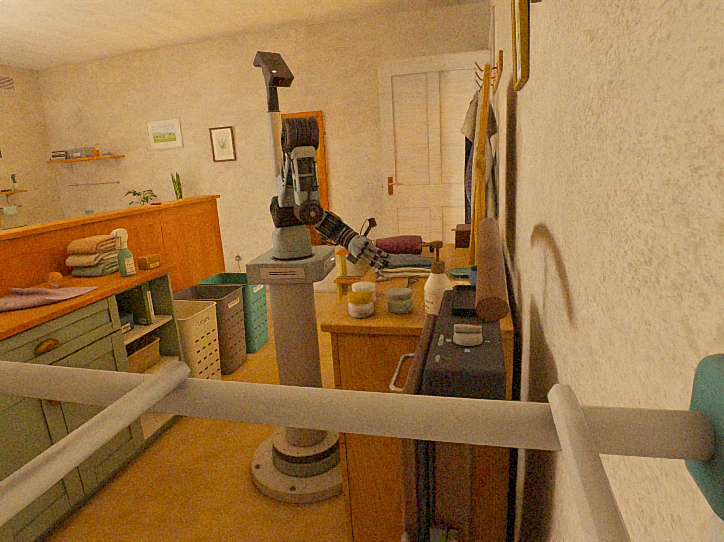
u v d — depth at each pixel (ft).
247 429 7.203
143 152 14.917
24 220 14.874
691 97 0.685
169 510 5.525
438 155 11.993
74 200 16.093
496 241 1.982
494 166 8.468
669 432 0.342
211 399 0.441
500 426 0.373
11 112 14.341
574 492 0.261
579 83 1.467
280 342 5.633
